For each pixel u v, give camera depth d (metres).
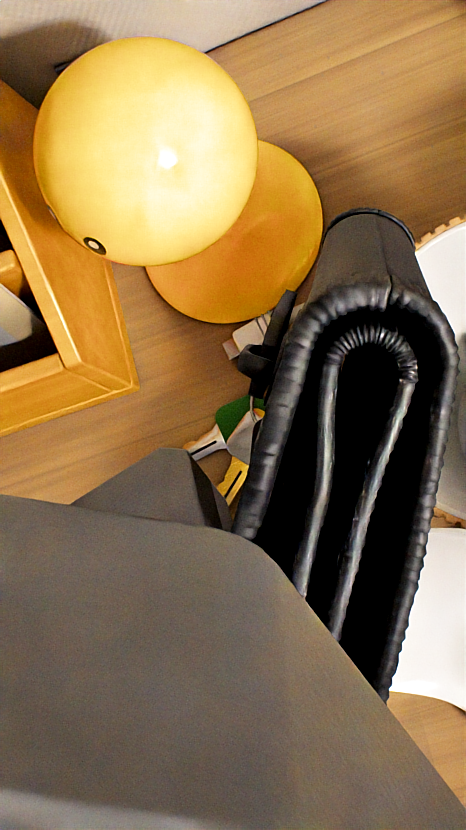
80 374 0.517
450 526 0.508
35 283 0.496
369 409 0.142
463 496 0.444
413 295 0.110
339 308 0.109
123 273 0.571
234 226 0.540
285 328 0.144
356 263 0.133
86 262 0.542
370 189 0.540
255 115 0.562
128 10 0.533
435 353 0.116
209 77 0.442
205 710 0.053
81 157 0.434
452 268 0.433
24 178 0.504
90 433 0.564
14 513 0.064
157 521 0.066
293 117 0.556
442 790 0.072
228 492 0.535
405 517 0.117
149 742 0.050
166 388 0.556
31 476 0.570
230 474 0.536
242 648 0.057
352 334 0.110
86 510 0.066
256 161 0.461
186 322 0.558
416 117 0.539
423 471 0.111
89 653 0.055
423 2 0.546
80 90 0.436
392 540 0.132
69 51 0.551
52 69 0.561
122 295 0.569
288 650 0.061
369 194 0.540
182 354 0.556
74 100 0.436
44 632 0.055
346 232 0.183
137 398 0.559
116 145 0.429
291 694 0.058
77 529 0.064
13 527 0.063
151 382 0.558
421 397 0.132
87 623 0.057
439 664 0.450
